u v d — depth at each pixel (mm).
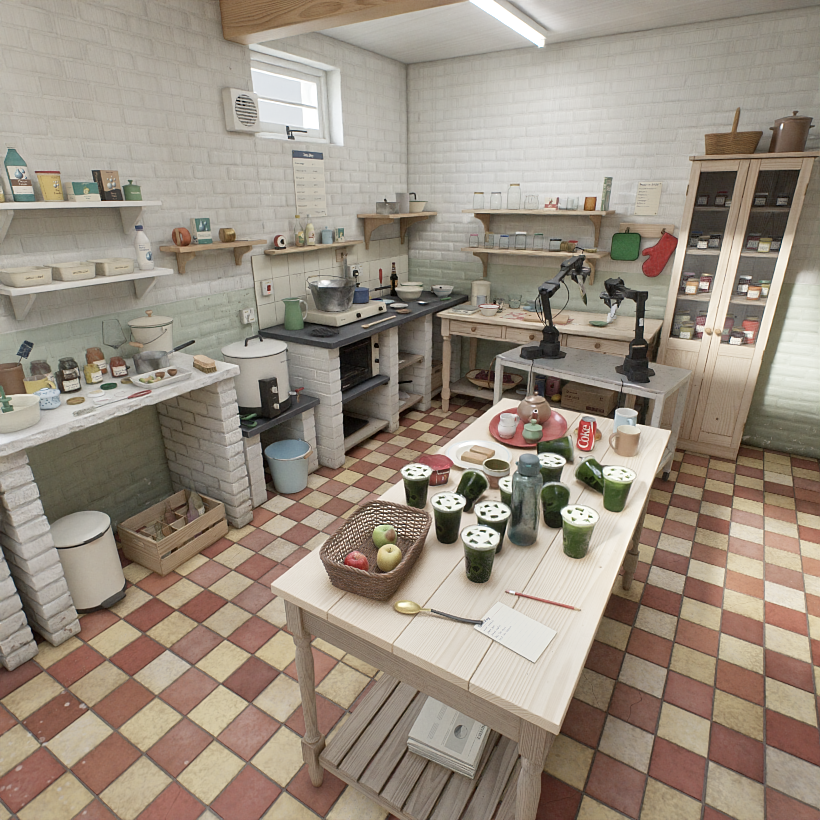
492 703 1075
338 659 2056
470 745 1485
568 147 3754
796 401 3535
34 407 1898
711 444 3600
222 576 2504
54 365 2401
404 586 1294
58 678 1979
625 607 2305
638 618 2245
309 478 3359
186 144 2730
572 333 3548
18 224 2176
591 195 3776
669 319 3464
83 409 2000
